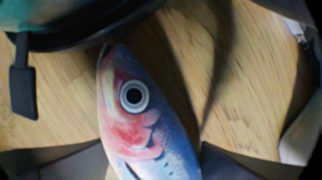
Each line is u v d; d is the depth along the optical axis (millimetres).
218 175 61
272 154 108
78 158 54
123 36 95
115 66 64
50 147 51
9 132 113
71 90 102
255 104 100
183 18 92
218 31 93
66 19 62
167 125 70
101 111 69
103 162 80
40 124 109
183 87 100
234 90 99
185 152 76
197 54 96
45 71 101
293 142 82
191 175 81
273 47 92
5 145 118
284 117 101
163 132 69
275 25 89
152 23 93
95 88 101
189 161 79
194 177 83
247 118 102
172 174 75
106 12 79
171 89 100
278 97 98
